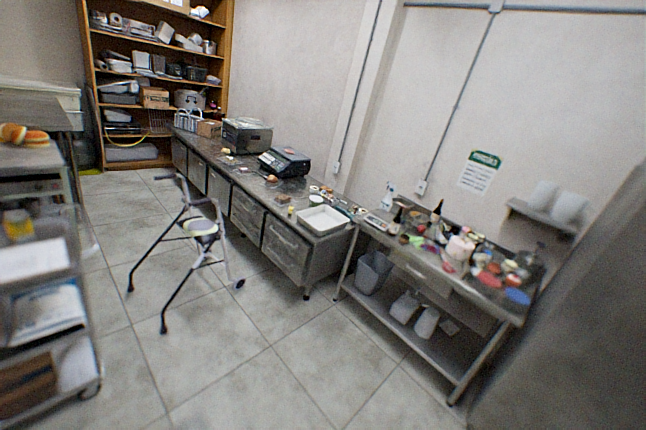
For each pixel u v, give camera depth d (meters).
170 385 1.551
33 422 1.292
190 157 3.127
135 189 3.327
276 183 2.625
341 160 2.721
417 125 2.231
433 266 1.672
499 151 1.866
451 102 2.025
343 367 1.873
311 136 3.097
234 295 2.219
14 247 1.122
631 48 1.396
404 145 2.338
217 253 2.623
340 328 2.157
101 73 3.424
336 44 2.652
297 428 1.500
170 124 3.656
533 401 1.319
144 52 3.439
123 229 2.636
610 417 1.131
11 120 2.045
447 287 1.654
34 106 2.425
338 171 2.744
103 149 3.410
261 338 1.932
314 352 1.925
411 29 2.138
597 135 1.531
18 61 2.934
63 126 2.173
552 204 1.717
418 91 2.180
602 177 1.544
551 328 1.221
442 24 1.980
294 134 3.292
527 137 1.748
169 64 3.579
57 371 1.366
